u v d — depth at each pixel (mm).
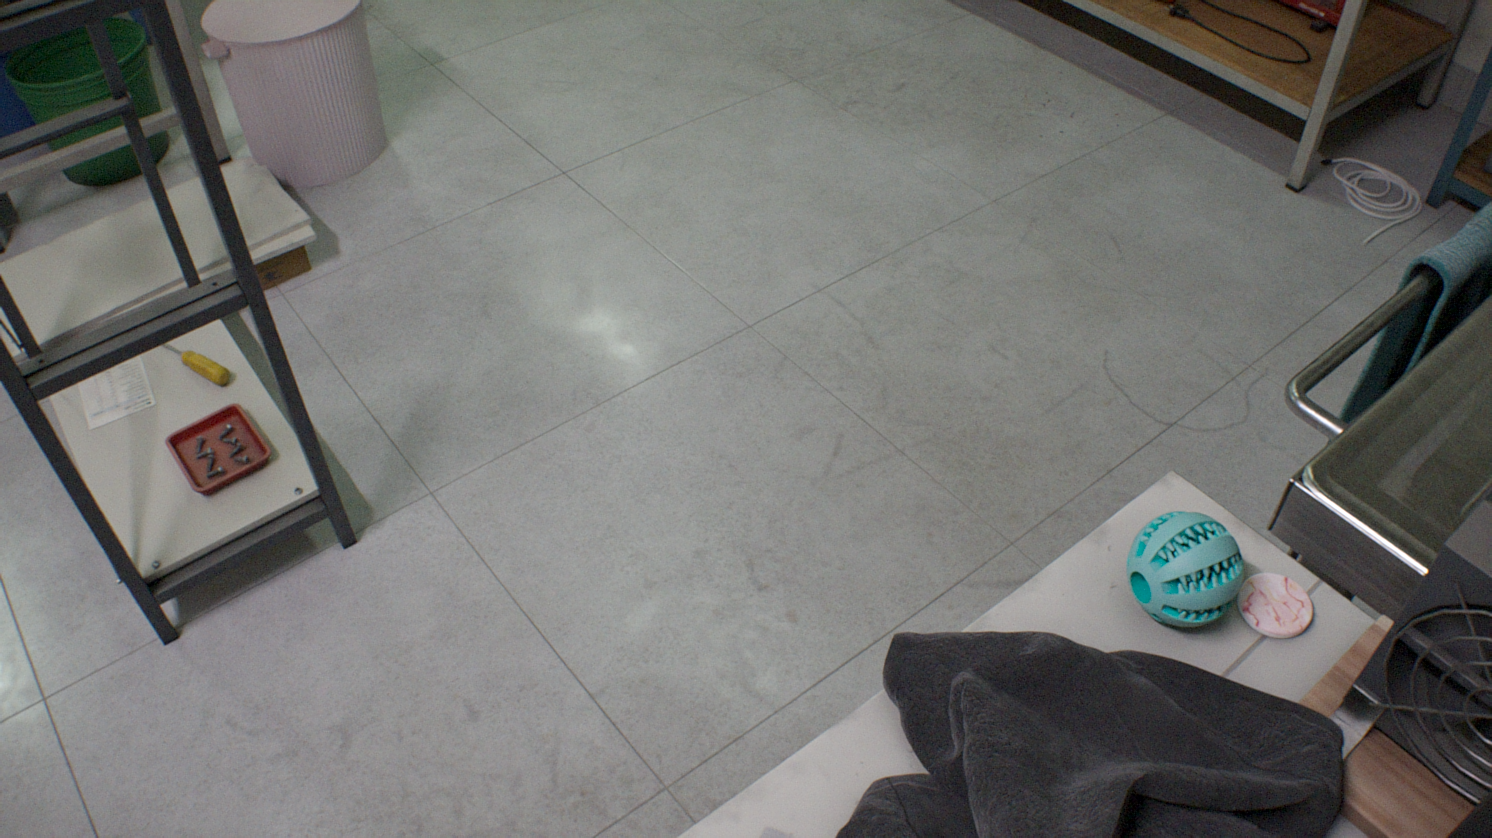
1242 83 2285
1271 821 502
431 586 1579
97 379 1703
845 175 2306
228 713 1425
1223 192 2295
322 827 1320
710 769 1392
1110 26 2812
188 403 1670
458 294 2030
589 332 1961
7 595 1544
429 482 1716
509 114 2468
